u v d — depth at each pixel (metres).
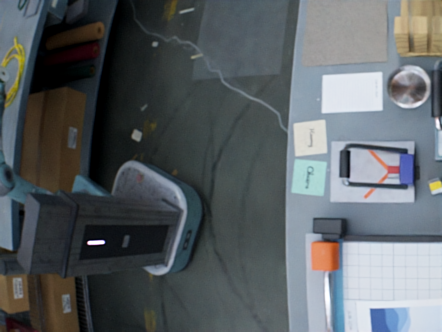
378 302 0.916
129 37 1.972
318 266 0.872
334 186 0.937
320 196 0.973
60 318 1.444
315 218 0.906
